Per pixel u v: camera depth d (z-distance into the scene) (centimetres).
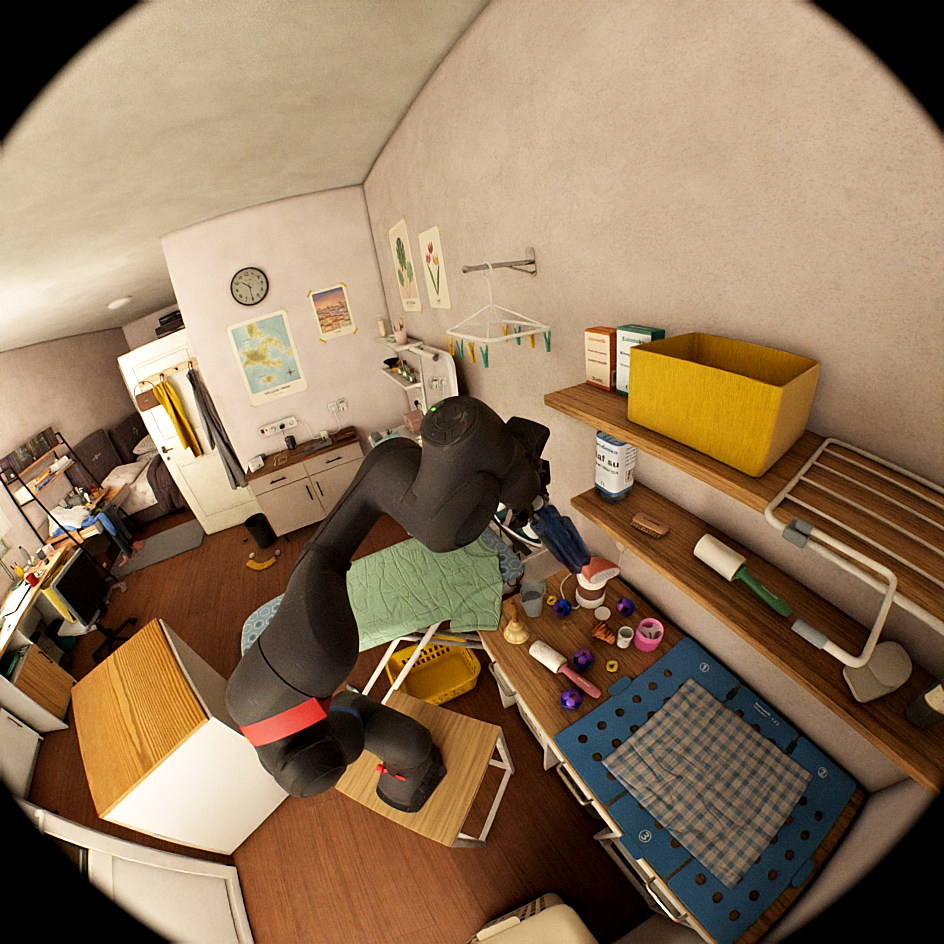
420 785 68.2
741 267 46.3
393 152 152.9
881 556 22.6
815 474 36.1
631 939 45.3
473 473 37.9
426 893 76.6
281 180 167.2
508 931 41.5
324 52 63.9
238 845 85.1
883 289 26.8
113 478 312.6
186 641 195.0
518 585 215.4
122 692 86.0
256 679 28.9
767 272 42.5
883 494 28.1
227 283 211.4
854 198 24.6
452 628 107.3
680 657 81.8
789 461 39.7
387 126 133.8
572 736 70.1
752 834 37.0
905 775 24.2
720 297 52.6
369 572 130.7
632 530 76.5
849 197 25.2
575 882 75.2
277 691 28.7
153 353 225.4
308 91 84.2
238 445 264.4
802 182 30.1
